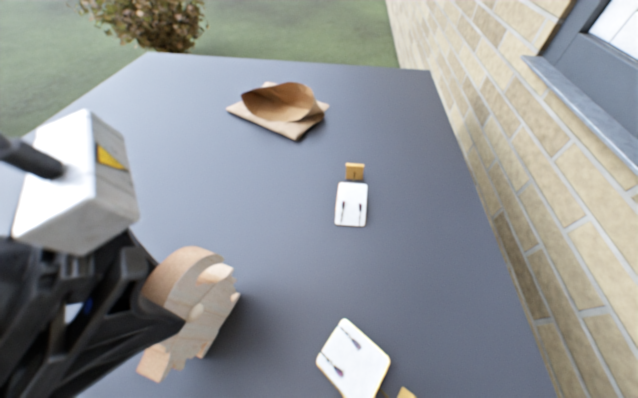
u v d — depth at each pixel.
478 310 0.300
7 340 0.104
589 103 0.398
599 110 0.385
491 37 0.698
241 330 0.268
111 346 0.147
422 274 0.324
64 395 0.134
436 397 0.243
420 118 0.566
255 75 0.639
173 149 0.441
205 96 0.559
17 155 0.091
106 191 0.103
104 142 0.131
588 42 0.417
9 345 0.106
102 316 0.119
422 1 1.497
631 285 0.327
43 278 0.108
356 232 0.358
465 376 0.256
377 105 0.588
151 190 0.379
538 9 0.518
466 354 0.269
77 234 0.096
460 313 0.296
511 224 0.579
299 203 0.384
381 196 0.406
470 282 0.322
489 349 0.274
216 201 0.375
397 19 2.477
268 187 0.400
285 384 0.241
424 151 0.490
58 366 0.117
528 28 0.546
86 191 0.095
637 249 0.322
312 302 0.292
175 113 0.509
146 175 0.398
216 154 0.441
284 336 0.267
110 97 0.529
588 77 0.414
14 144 0.093
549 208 0.469
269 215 0.366
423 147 0.498
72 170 0.104
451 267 0.334
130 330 0.157
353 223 0.363
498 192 0.636
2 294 0.108
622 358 0.334
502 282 0.325
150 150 0.435
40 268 0.109
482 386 0.252
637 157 0.312
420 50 1.500
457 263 0.338
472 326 0.288
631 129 0.347
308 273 0.314
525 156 0.540
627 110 0.353
